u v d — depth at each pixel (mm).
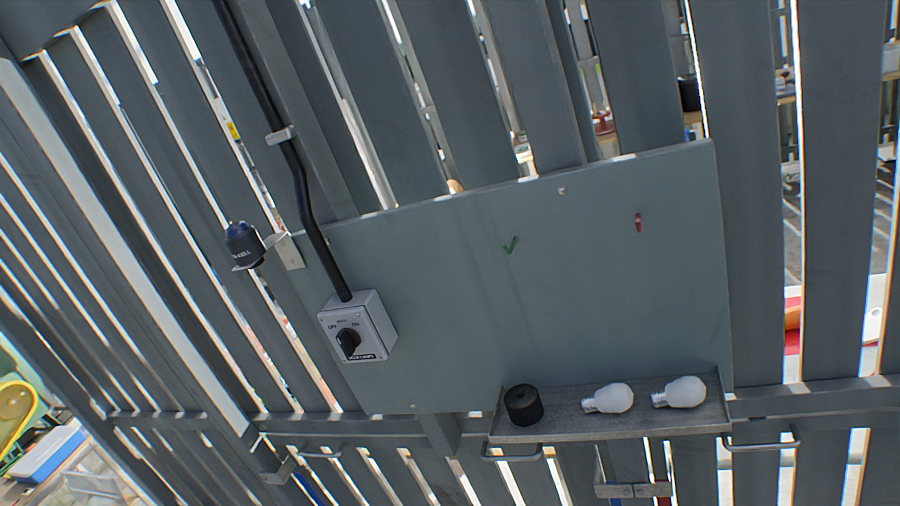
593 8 587
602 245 636
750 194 648
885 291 668
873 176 586
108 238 977
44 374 1402
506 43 556
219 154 868
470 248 695
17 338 1342
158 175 4846
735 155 628
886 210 2538
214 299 1086
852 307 685
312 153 720
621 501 930
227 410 1194
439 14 643
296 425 1206
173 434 1523
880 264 2217
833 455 839
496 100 687
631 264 638
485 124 708
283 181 860
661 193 577
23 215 1150
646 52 596
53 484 1730
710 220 576
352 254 760
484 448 1016
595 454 1007
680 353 688
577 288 680
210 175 900
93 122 915
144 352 1305
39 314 1397
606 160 587
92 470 2999
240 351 1160
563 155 607
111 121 900
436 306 767
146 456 1701
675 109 621
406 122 739
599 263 651
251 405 1275
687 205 575
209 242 994
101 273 1172
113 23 784
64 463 1774
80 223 950
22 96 849
